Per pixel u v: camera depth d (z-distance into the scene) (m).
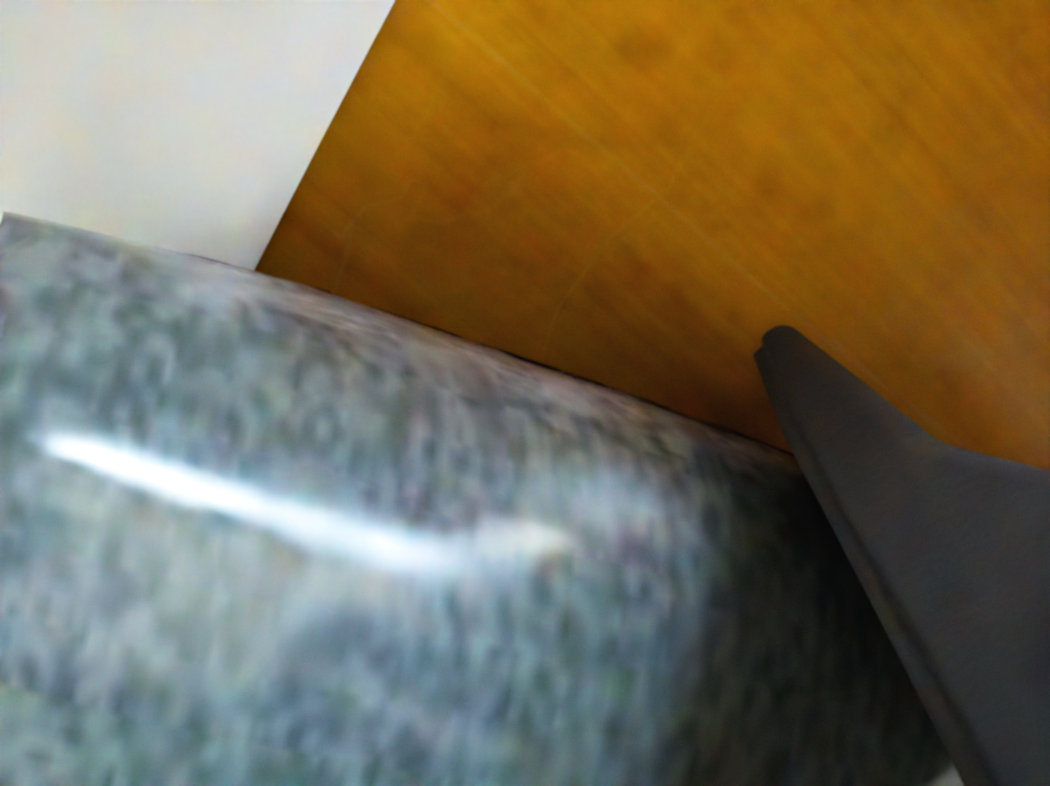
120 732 0.069
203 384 0.073
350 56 0.092
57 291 0.072
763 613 0.084
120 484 0.069
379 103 0.095
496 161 0.098
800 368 0.089
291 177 0.097
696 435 0.092
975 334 0.108
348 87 0.094
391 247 0.100
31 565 0.067
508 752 0.076
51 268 0.074
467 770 0.075
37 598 0.067
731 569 0.084
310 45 0.092
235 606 0.070
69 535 0.068
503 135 0.097
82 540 0.068
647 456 0.086
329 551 0.072
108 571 0.068
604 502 0.081
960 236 0.104
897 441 0.073
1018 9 0.095
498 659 0.076
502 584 0.076
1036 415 0.112
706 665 0.081
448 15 0.092
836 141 0.099
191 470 0.070
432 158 0.097
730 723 0.082
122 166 0.095
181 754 0.070
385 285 0.102
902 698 0.087
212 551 0.070
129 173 0.095
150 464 0.070
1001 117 0.099
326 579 0.072
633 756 0.079
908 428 0.074
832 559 0.089
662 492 0.084
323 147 0.096
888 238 0.103
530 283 0.103
